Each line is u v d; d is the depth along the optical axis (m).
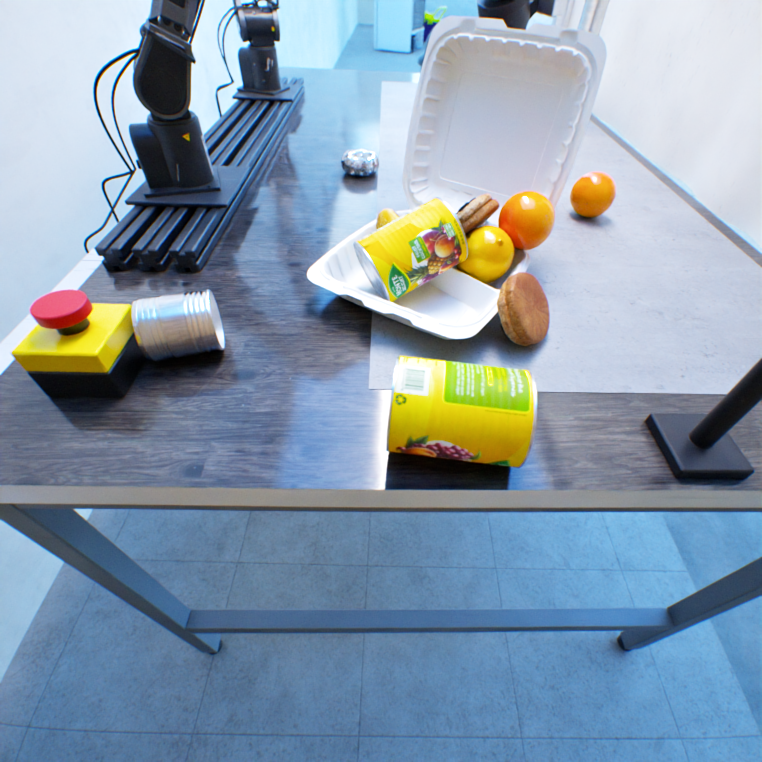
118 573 0.495
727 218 0.666
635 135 0.921
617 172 0.802
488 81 0.499
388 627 0.683
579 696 0.799
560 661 0.838
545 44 0.437
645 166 0.834
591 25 0.868
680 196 0.734
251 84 0.975
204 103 1.554
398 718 0.766
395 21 5.350
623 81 0.974
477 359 0.419
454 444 0.293
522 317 0.400
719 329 0.469
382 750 0.734
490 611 0.706
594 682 0.816
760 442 0.360
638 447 0.352
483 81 0.501
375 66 4.899
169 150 0.546
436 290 0.497
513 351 0.430
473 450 0.295
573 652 0.850
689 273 0.552
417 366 0.304
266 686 0.791
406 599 0.909
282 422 0.356
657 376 0.412
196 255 0.497
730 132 0.668
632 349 0.439
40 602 0.870
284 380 0.390
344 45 5.686
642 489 0.324
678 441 0.343
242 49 0.940
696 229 0.644
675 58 0.796
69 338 0.340
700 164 0.738
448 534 1.015
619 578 0.956
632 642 0.816
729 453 0.337
